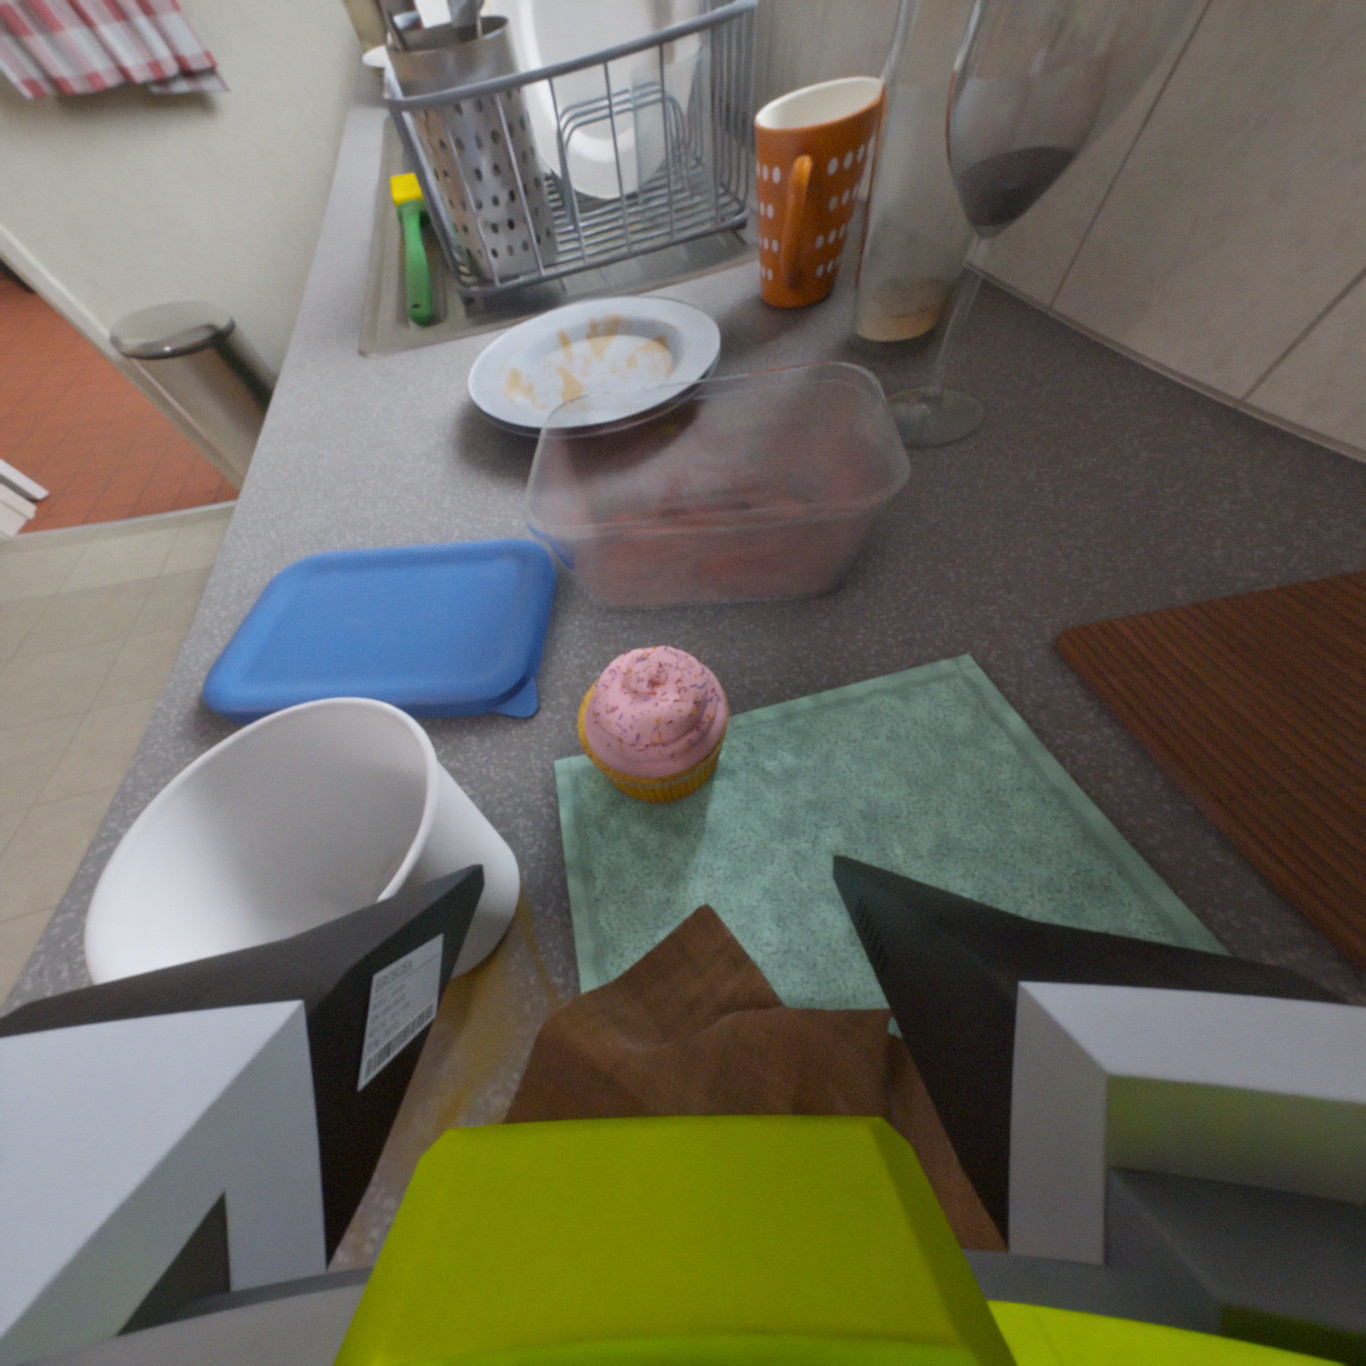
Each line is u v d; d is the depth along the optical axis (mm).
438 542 345
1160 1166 56
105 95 1421
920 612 261
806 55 618
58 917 230
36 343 3179
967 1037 76
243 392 1632
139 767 269
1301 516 262
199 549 1986
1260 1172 56
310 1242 69
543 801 229
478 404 386
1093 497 288
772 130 386
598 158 610
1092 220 359
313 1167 68
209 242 1599
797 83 643
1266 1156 56
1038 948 75
